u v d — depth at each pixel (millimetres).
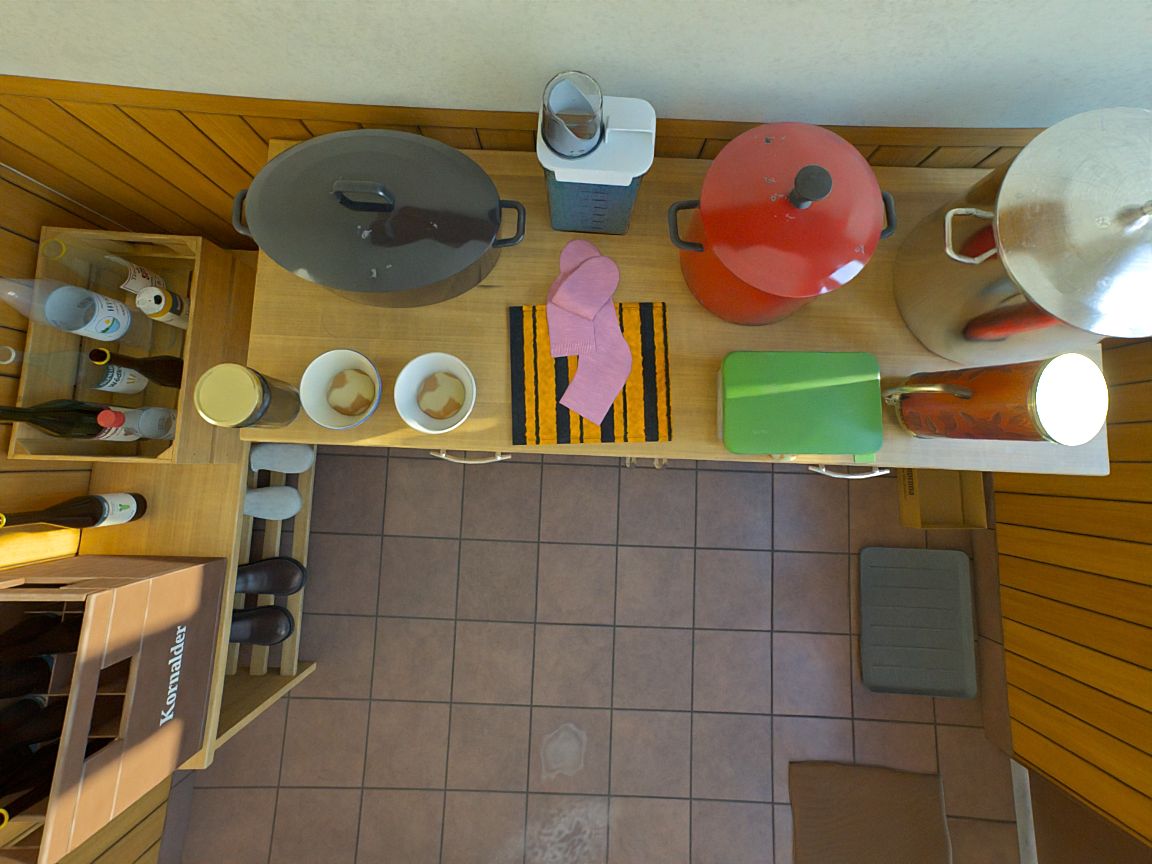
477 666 1477
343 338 756
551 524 1519
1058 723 1276
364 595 1493
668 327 763
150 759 911
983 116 690
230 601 1073
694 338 761
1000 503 1442
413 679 1471
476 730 1459
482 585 1500
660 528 1521
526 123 732
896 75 622
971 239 620
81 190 995
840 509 1532
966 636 1489
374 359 753
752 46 585
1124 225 554
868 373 678
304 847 1426
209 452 1005
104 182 959
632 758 1456
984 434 627
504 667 1477
